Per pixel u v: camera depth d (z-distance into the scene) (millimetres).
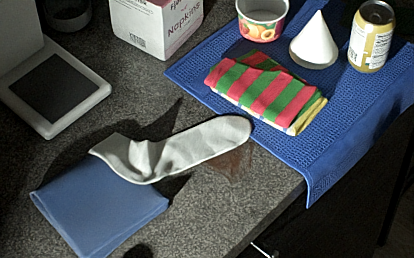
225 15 1444
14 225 1184
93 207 1191
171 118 1303
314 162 1245
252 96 1300
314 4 1457
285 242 1415
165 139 1275
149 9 1300
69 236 1160
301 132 1282
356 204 1645
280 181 1230
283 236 1387
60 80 1322
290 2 1460
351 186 1540
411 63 1368
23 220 1189
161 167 1236
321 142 1269
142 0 1295
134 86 1344
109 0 1351
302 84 1315
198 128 1287
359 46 1308
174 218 1191
